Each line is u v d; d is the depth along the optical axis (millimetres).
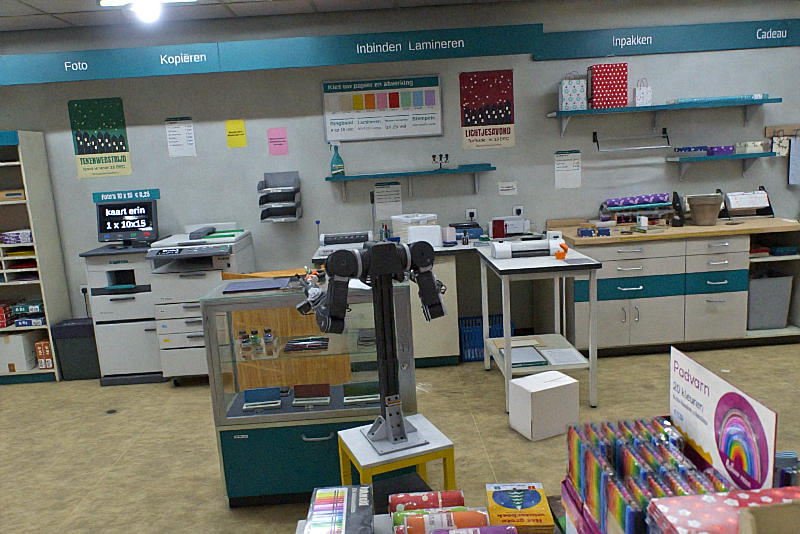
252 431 2770
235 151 4894
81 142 4844
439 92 4849
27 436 3819
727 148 4824
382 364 2348
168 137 4858
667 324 4505
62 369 4802
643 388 3967
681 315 4496
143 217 4697
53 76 4374
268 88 4819
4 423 4047
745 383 3942
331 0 4393
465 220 5048
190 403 4196
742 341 4624
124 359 4629
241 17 4703
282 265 5065
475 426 3572
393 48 4414
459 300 5163
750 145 4813
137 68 4383
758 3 4822
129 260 4519
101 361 4626
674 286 4456
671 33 4822
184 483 3128
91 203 4930
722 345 4624
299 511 2812
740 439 1008
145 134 4850
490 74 4852
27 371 4788
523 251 3910
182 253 4230
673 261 4424
